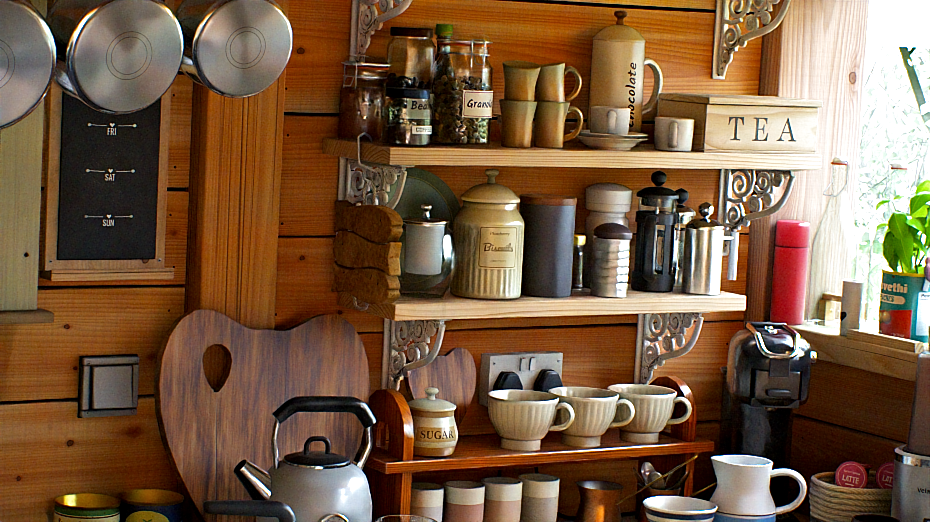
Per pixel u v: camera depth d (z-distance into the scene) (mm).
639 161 3764
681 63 4056
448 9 3795
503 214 3699
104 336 3543
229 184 3565
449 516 3742
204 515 3532
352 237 3631
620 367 4065
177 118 3565
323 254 3726
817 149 4174
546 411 3764
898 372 3866
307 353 3644
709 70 4090
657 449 3901
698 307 3902
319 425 3651
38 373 3493
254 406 3588
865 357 3934
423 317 3618
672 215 3929
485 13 3833
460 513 3734
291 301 3705
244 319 3606
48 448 3514
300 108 3673
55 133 3444
